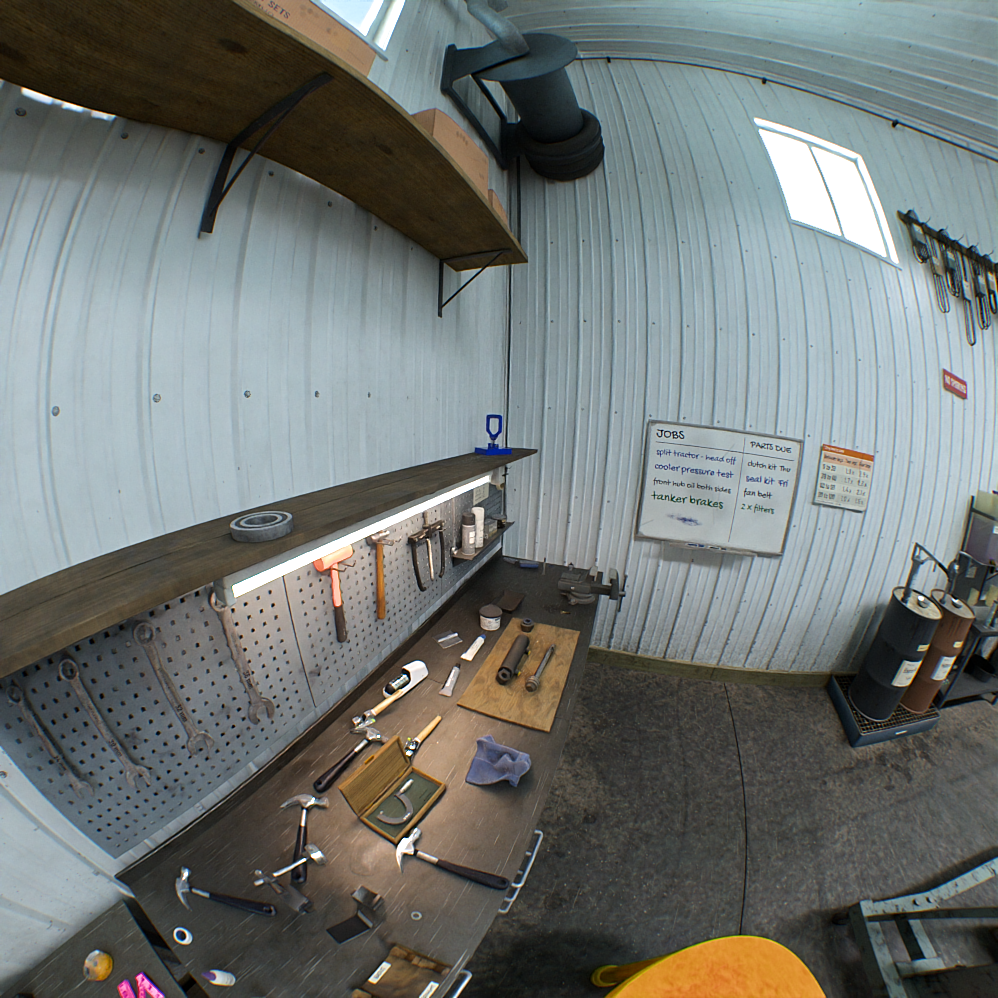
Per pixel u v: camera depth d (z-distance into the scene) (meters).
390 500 0.842
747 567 1.982
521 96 1.079
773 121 0.835
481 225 1.017
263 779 0.711
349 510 0.748
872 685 1.151
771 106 0.749
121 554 0.428
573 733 1.905
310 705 0.908
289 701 0.831
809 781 1.024
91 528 0.401
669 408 2.010
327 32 0.185
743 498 1.896
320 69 0.251
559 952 0.562
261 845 0.512
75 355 0.315
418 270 1.232
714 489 1.971
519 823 0.688
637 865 0.968
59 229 0.159
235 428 0.688
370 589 1.157
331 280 0.862
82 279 0.268
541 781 0.822
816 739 1.309
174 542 0.507
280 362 0.779
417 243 1.190
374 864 0.544
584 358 2.162
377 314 1.079
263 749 0.728
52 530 0.313
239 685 0.680
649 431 2.070
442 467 1.358
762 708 1.790
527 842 0.628
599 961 0.467
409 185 0.758
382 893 0.463
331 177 0.665
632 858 1.016
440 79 0.943
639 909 0.709
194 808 0.515
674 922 0.564
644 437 2.105
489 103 1.442
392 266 1.088
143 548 0.465
